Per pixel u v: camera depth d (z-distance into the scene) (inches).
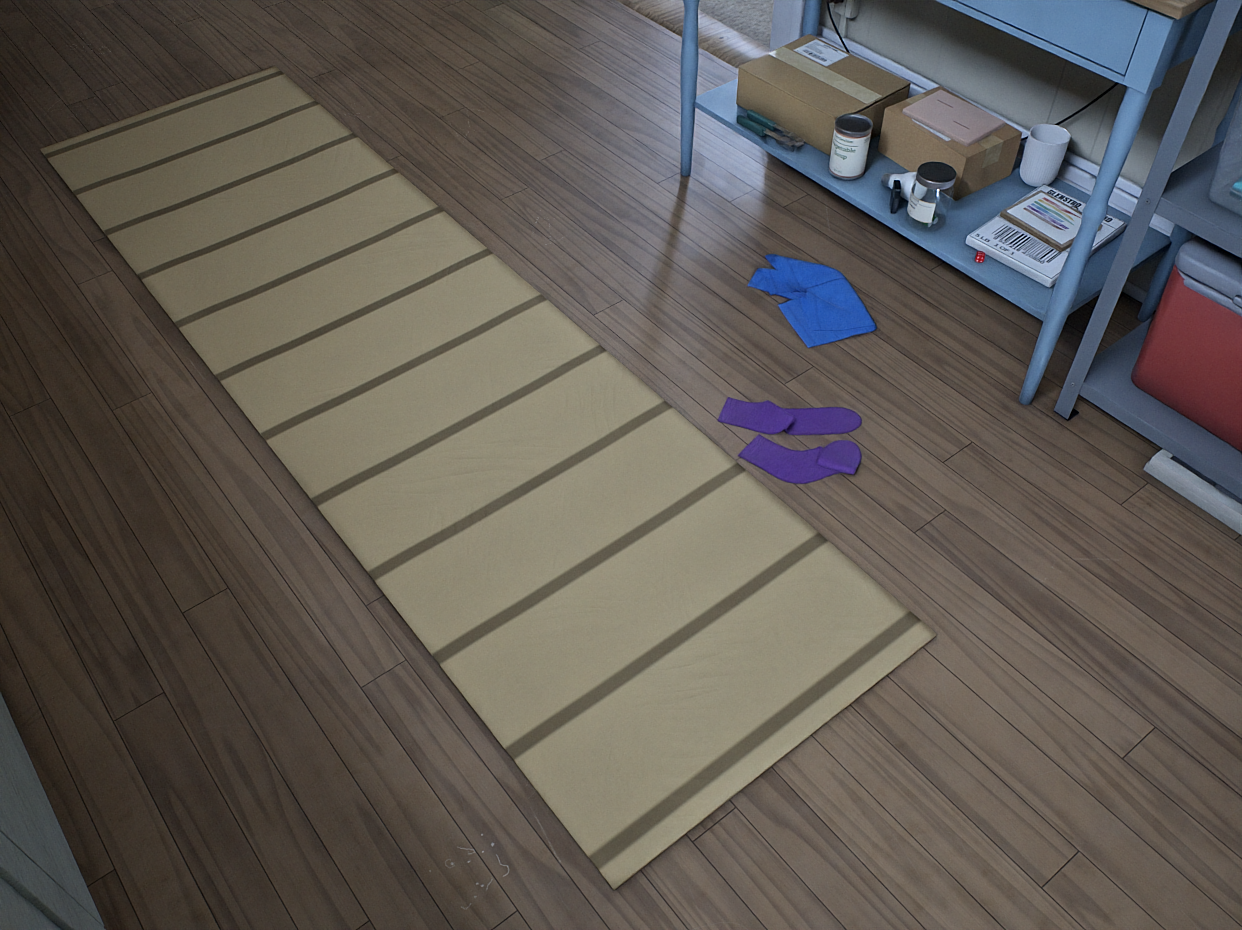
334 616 70.85
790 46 96.64
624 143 107.82
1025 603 70.30
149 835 61.21
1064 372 84.57
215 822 61.63
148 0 131.40
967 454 79.07
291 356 87.50
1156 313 73.56
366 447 80.57
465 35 123.62
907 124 87.51
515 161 106.12
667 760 63.31
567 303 91.52
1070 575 71.69
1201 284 69.41
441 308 91.15
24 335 90.36
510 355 87.01
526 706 65.73
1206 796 61.33
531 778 62.62
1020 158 92.81
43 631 70.59
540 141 108.42
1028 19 66.27
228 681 67.77
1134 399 76.92
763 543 73.63
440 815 61.61
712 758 63.23
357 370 86.28
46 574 73.68
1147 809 60.90
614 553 73.52
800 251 95.55
